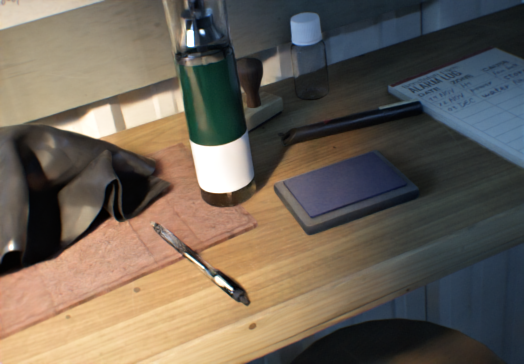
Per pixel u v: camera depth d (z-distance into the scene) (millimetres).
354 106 807
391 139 738
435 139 727
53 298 594
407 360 919
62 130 667
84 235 662
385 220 628
